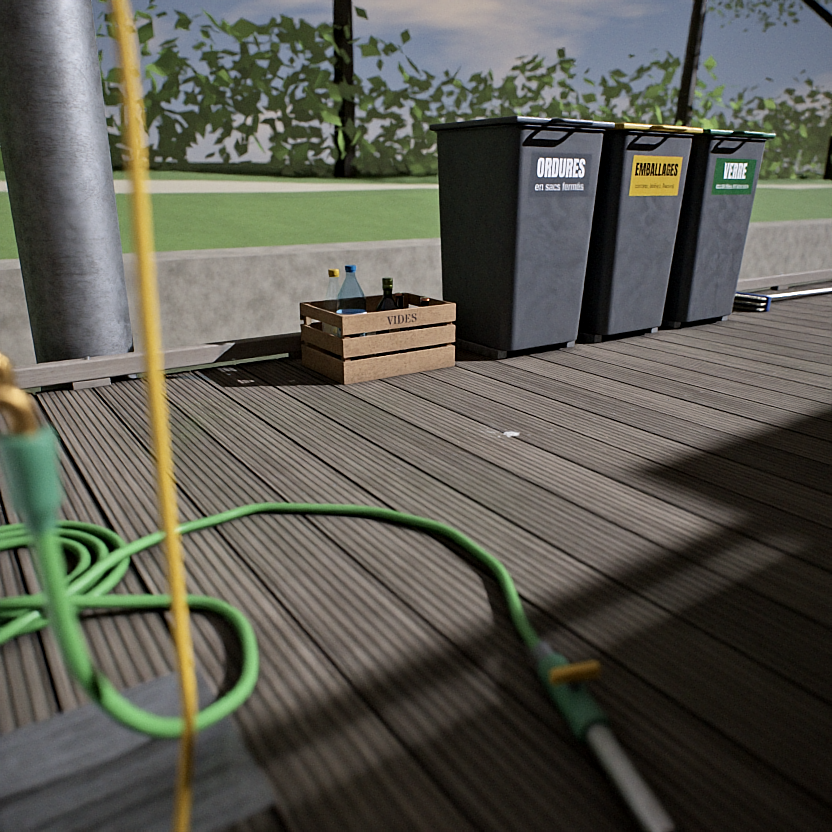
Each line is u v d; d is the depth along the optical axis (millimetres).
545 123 2105
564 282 2363
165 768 704
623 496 1327
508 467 1460
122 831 636
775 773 714
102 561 1026
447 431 1669
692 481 1394
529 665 863
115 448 1556
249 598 999
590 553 1123
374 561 1097
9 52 1798
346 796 678
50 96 1840
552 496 1326
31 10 1774
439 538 1169
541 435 1645
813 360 2346
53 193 1907
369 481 1390
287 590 1019
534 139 2116
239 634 904
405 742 745
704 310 2852
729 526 1213
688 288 2764
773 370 2219
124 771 703
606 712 787
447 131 2323
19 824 645
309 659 872
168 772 702
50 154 1878
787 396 1950
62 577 545
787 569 1078
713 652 888
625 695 813
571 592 1016
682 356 2394
